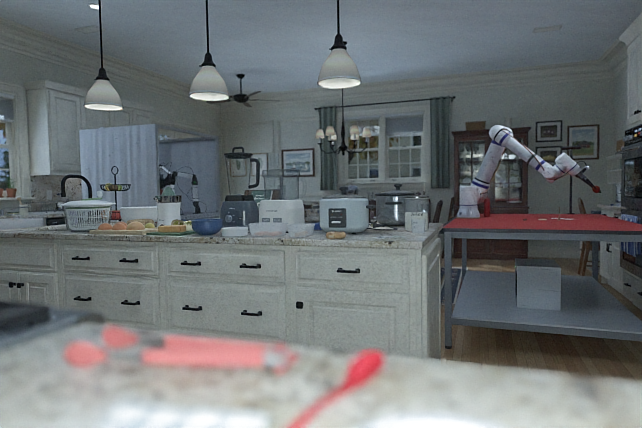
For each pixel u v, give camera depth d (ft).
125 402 1.443
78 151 18.027
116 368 1.727
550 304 10.650
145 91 23.203
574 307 10.840
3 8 14.608
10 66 16.546
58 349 1.952
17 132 16.800
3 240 8.515
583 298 11.702
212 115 28.994
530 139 23.612
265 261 6.566
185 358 1.689
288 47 19.025
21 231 8.556
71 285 7.892
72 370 1.715
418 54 20.309
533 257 23.691
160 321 7.332
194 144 19.086
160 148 19.701
